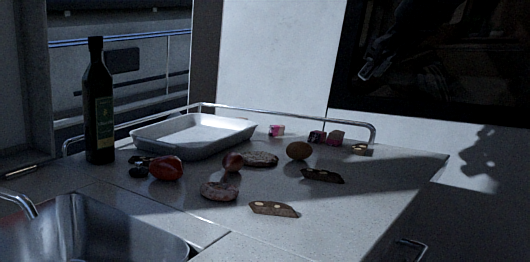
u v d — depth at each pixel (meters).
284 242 0.544
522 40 3.693
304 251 0.521
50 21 3.395
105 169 0.858
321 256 0.508
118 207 0.678
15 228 0.689
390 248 0.736
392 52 0.717
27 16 0.815
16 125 0.906
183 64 4.572
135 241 0.652
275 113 1.057
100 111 0.837
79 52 3.585
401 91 2.405
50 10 3.221
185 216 0.633
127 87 4.039
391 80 2.215
